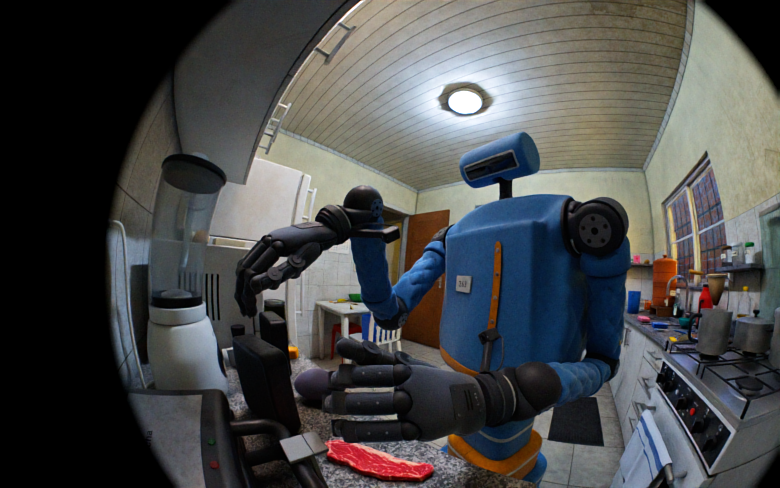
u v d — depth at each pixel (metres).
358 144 2.032
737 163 0.350
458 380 0.184
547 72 1.005
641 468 0.298
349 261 2.522
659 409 0.428
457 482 0.164
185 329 0.106
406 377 0.150
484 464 0.432
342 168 2.260
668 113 0.890
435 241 0.669
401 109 1.525
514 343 0.402
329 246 0.256
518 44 0.804
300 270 0.199
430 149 2.248
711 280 0.524
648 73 0.651
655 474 0.218
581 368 0.302
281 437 0.105
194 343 0.117
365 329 1.829
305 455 0.094
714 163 0.561
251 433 0.092
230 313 0.291
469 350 0.466
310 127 1.534
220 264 0.269
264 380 0.156
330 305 1.959
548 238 0.394
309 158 1.829
